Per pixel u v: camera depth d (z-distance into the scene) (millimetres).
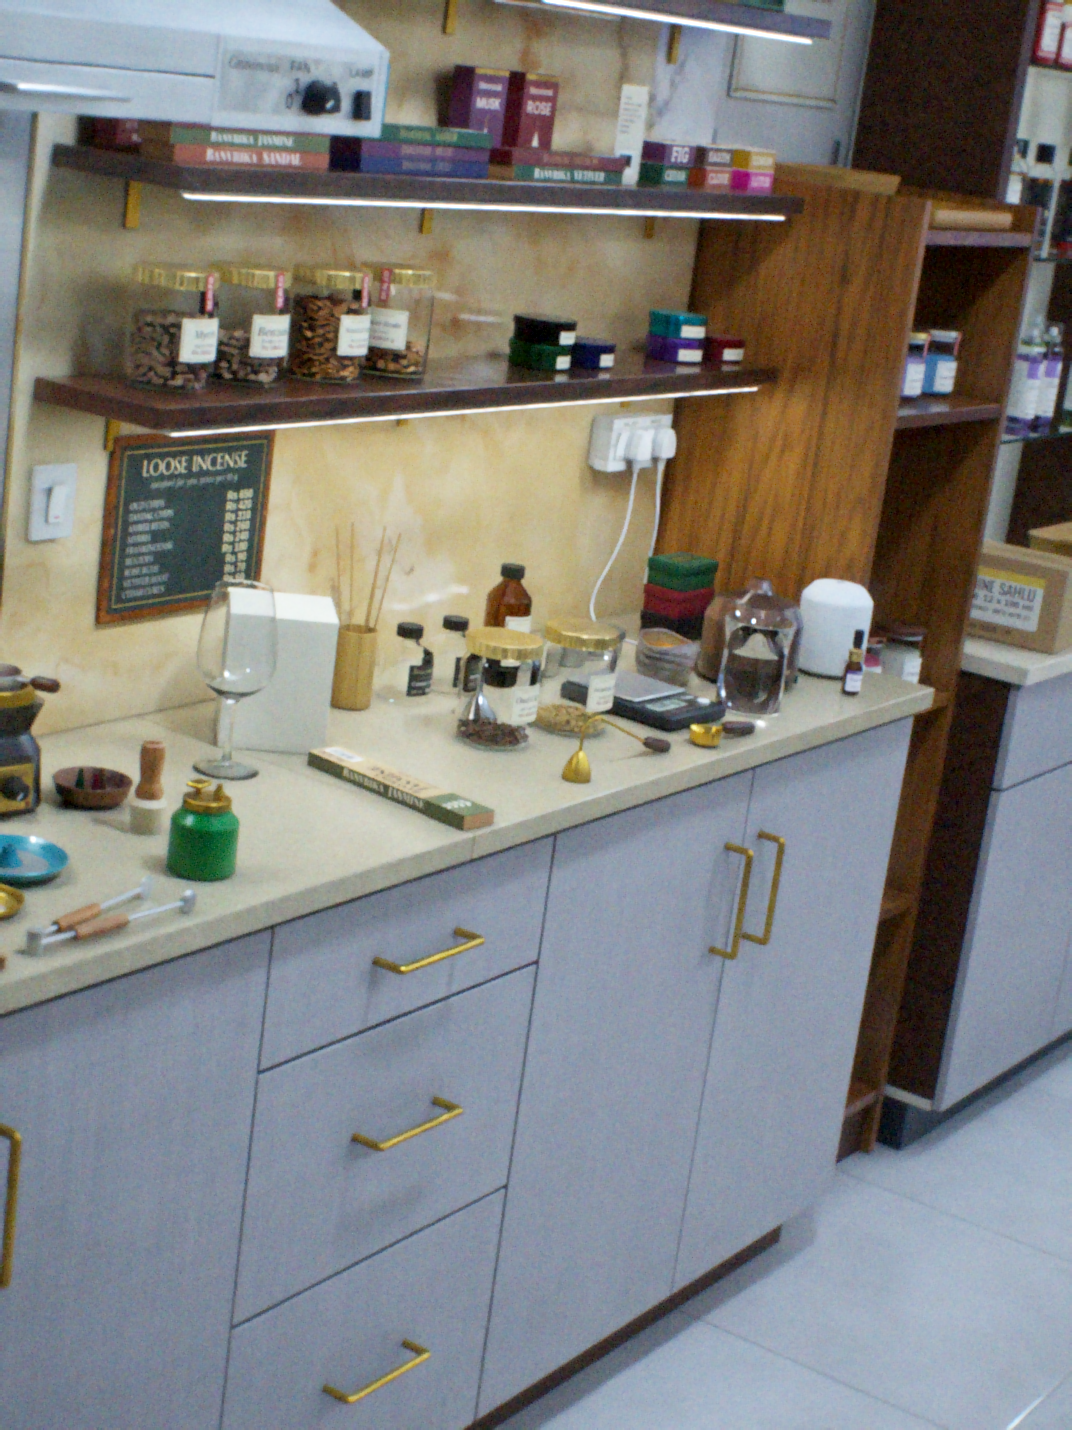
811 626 3429
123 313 2649
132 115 1943
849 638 3422
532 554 3432
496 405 2972
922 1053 4076
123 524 2721
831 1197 3924
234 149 2517
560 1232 3006
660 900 3001
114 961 2147
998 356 3764
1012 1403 3371
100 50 1903
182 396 2562
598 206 3044
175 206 2672
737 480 3615
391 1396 2771
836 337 3491
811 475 3545
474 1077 2743
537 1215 2946
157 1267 2347
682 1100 3191
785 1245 3742
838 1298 3600
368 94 2169
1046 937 4284
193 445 2783
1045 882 4209
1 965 2059
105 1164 2242
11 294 2519
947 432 3830
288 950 2392
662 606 3520
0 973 2054
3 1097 2104
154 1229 2328
